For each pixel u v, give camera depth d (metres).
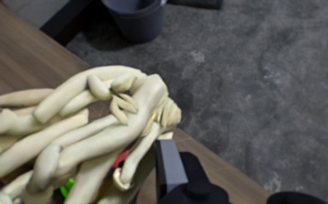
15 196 0.092
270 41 1.291
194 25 1.364
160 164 0.075
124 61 1.319
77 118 0.099
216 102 1.197
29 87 0.280
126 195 0.096
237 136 1.132
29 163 0.104
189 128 1.163
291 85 1.197
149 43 1.346
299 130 1.119
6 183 0.106
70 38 1.380
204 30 1.347
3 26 0.315
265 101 1.179
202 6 1.405
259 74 1.230
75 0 1.273
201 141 1.137
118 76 0.098
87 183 0.087
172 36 1.350
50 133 0.092
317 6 1.343
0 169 0.087
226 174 0.231
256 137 1.123
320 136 1.102
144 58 1.315
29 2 1.089
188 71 1.268
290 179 1.050
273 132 1.125
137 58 1.319
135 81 0.100
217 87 1.224
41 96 0.104
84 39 1.390
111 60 1.327
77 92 0.096
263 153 1.096
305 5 1.352
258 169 1.074
